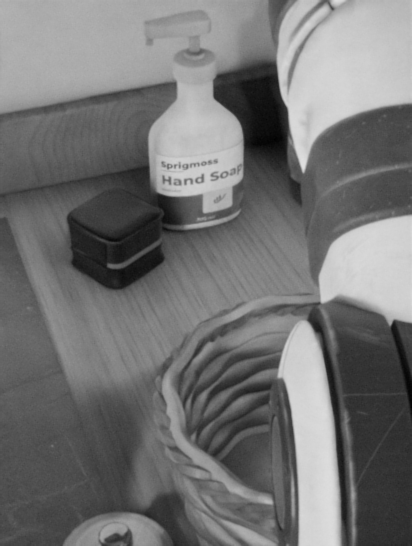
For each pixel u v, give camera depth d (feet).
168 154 2.746
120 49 2.966
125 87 3.047
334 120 0.791
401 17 0.780
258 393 2.231
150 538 2.066
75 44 2.916
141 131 3.071
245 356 2.173
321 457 0.673
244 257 2.803
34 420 2.354
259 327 2.153
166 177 2.789
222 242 2.856
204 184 2.809
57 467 2.246
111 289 2.713
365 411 0.665
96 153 3.067
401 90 0.769
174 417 1.896
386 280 0.734
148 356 2.515
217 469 1.798
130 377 2.461
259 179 3.088
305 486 0.689
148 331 2.584
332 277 0.786
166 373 1.987
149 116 3.051
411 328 0.710
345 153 0.771
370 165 0.755
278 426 0.753
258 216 2.945
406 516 0.654
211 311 2.636
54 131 2.982
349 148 0.769
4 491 2.199
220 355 2.123
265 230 2.894
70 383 2.451
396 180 0.746
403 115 0.759
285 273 2.746
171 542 2.068
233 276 2.742
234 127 2.771
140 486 2.209
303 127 0.841
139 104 3.017
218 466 1.800
